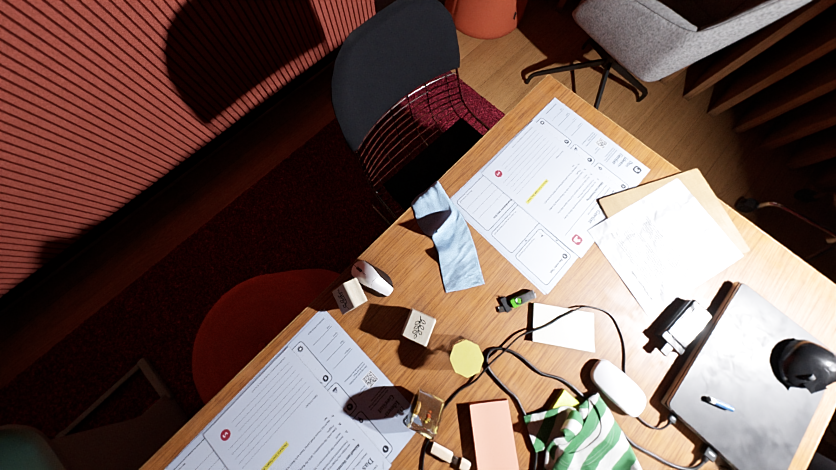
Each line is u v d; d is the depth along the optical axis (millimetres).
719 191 1478
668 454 525
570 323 580
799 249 1397
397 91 811
